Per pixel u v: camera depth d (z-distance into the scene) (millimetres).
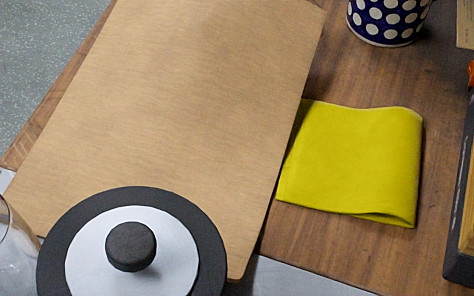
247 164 622
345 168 632
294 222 600
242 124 633
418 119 660
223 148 623
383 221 605
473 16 770
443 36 750
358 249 589
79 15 2030
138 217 453
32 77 1878
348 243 592
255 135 633
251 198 607
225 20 645
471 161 580
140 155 614
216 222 589
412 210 603
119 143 620
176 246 442
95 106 640
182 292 424
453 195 628
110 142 621
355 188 617
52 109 657
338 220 604
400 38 723
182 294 423
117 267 413
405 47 736
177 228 450
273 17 665
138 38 660
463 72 720
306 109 670
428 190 629
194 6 651
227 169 617
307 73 665
